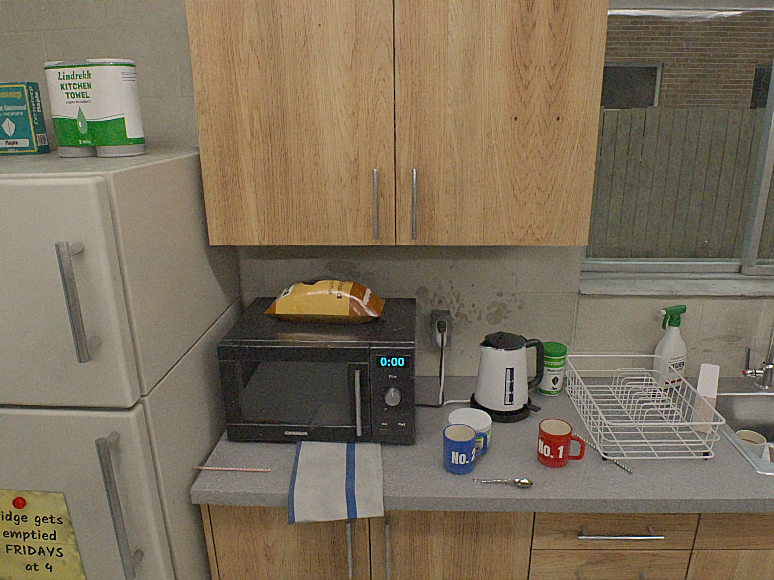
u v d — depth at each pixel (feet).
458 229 4.606
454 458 4.463
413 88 4.281
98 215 3.234
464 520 4.472
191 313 4.588
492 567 4.610
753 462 4.554
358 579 4.712
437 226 4.606
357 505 4.219
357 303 4.987
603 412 5.394
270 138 4.444
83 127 4.372
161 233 4.035
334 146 4.443
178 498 4.320
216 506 4.540
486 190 4.497
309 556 4.657
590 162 4.392
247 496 4.334
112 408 3.688
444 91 4.278
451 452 4.460
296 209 4.613
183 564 4.397
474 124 4.343
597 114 4.278
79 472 3.792
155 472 4.013
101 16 5.185
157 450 3.974
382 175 4.497
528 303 5.885
